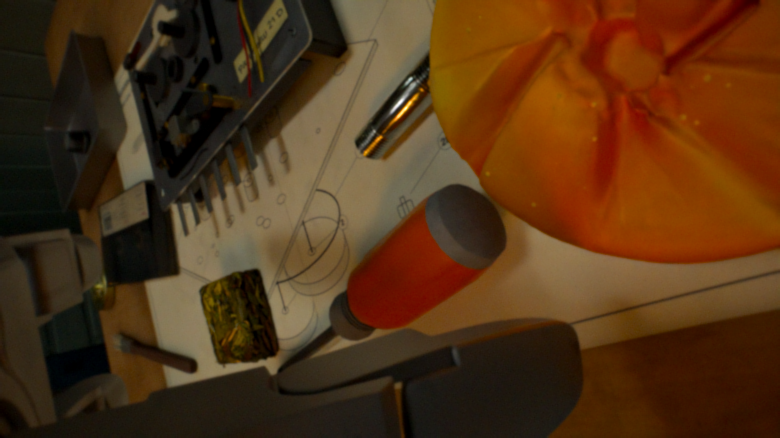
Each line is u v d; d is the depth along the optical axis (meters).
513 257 0.160
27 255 0.125
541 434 0.086
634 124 0.091
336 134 0.217
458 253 0.137
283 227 0.250
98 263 0.183
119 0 0.386
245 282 0.258
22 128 0.717
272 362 0.265
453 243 0.136
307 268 0.238
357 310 0.171
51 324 1.037
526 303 0.158
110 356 0.461
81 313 1.080
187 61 0.258
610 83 0.094
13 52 0.584
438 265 0.140
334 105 0.216
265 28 0.206
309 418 0.062
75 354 0.618
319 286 0.232
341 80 0.212
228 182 0.285
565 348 0.091
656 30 0.086
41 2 0.532
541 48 0.102
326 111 0.220
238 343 0.255
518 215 0.109
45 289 0.127
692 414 0.128
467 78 0.108
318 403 0.063
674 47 0.085
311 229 0.234
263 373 0.077
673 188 0.087
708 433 0.126
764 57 0.076
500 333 0.082
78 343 1.053
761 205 0.078
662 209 0.088
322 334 0.214
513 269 0.161
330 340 0.212
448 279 0.146
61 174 0.476
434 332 0.185
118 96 0.399
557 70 0.094
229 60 0.229
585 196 0.094
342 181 0.216
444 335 0.086
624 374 0.139
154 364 0.385
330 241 0.224
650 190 0.090
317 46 0.198
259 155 0.261
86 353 0.627
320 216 0.228
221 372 0.307
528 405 0.084
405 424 0.073
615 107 0.092
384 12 0.192
